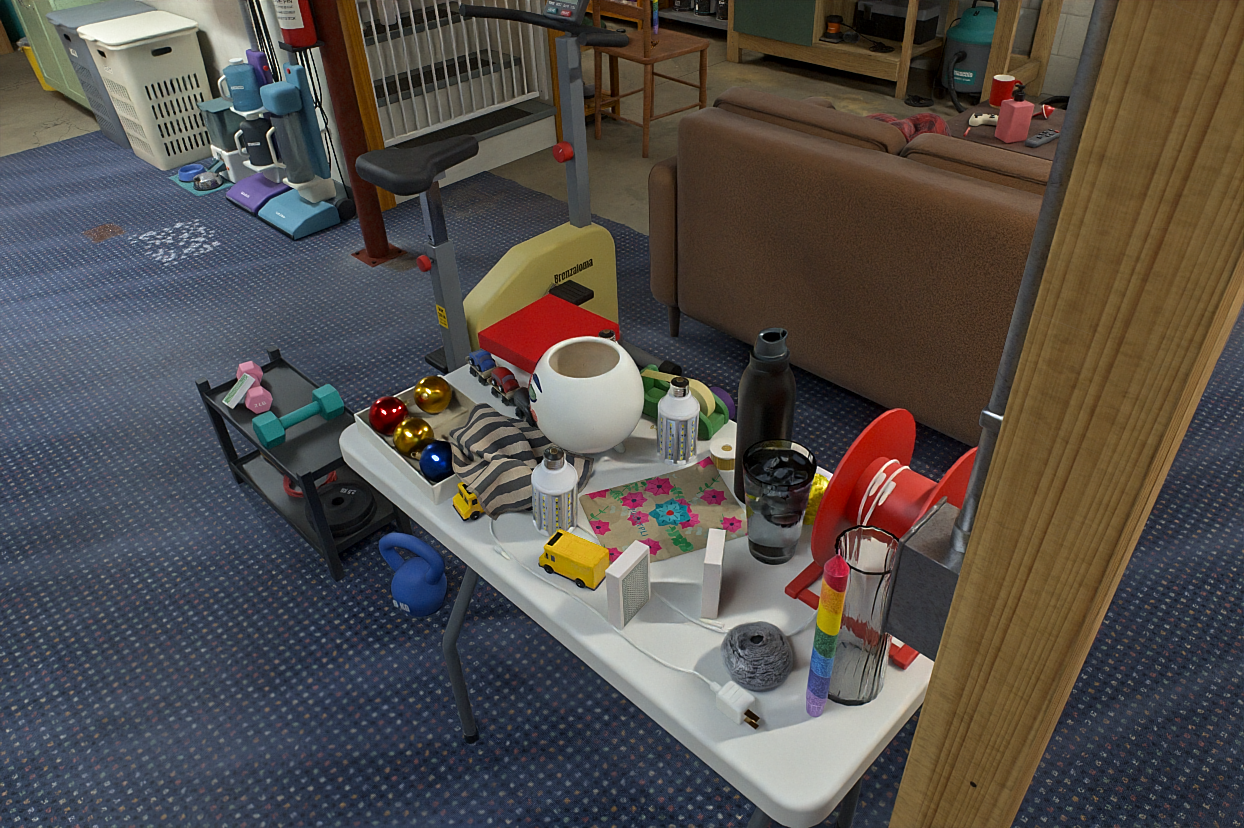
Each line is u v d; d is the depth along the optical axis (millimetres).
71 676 1932
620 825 1622
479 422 1282
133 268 3478
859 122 2204
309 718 1826
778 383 1092
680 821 1623
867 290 2215
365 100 3547
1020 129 3043
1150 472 523
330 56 2999
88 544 2257
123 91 4105
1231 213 427
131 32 3982
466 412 1404
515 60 4264
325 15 2922
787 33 4979
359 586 2110
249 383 2171
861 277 2211
